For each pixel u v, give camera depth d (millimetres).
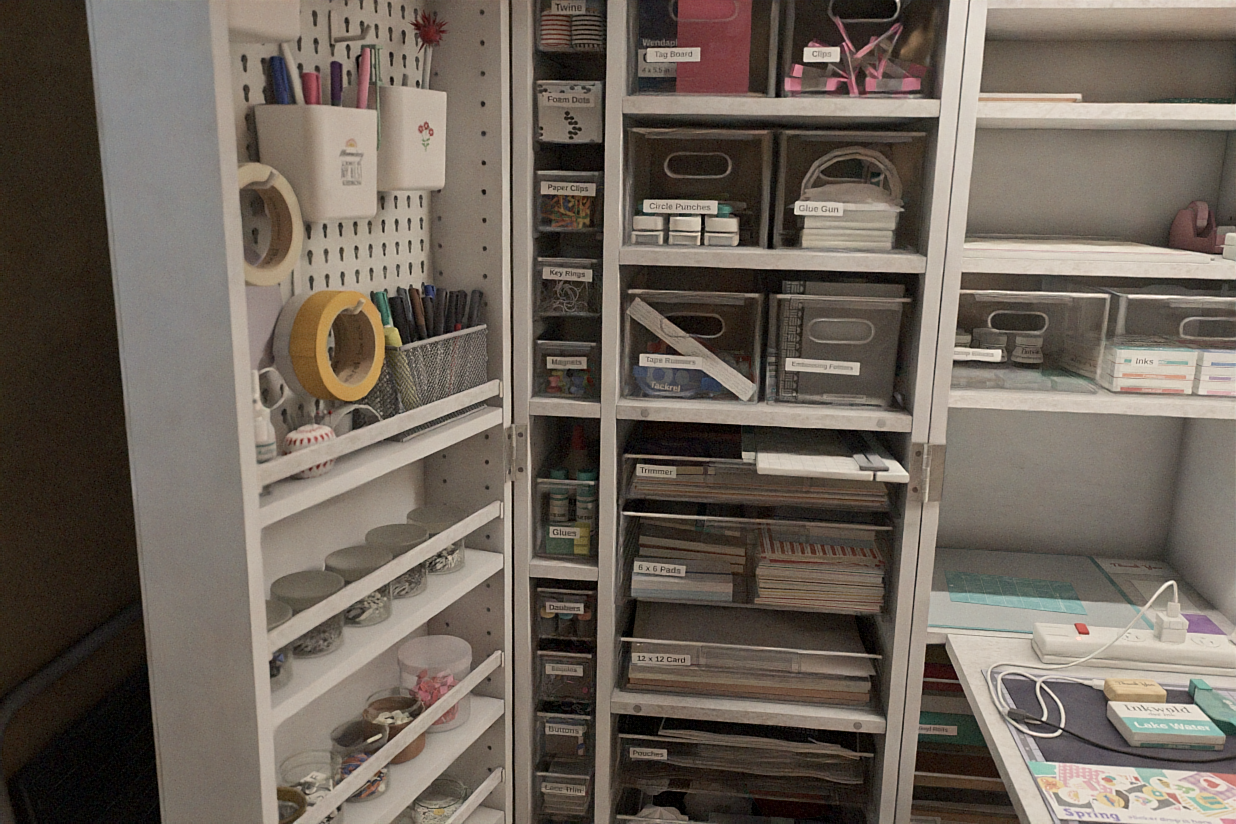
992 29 1476
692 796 1515
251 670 883
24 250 1208
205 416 844
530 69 1187
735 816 1460
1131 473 1737
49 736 1294
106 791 1352
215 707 909
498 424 1251
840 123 1334
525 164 1196
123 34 796
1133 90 1605
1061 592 1606
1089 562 1736
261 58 951
